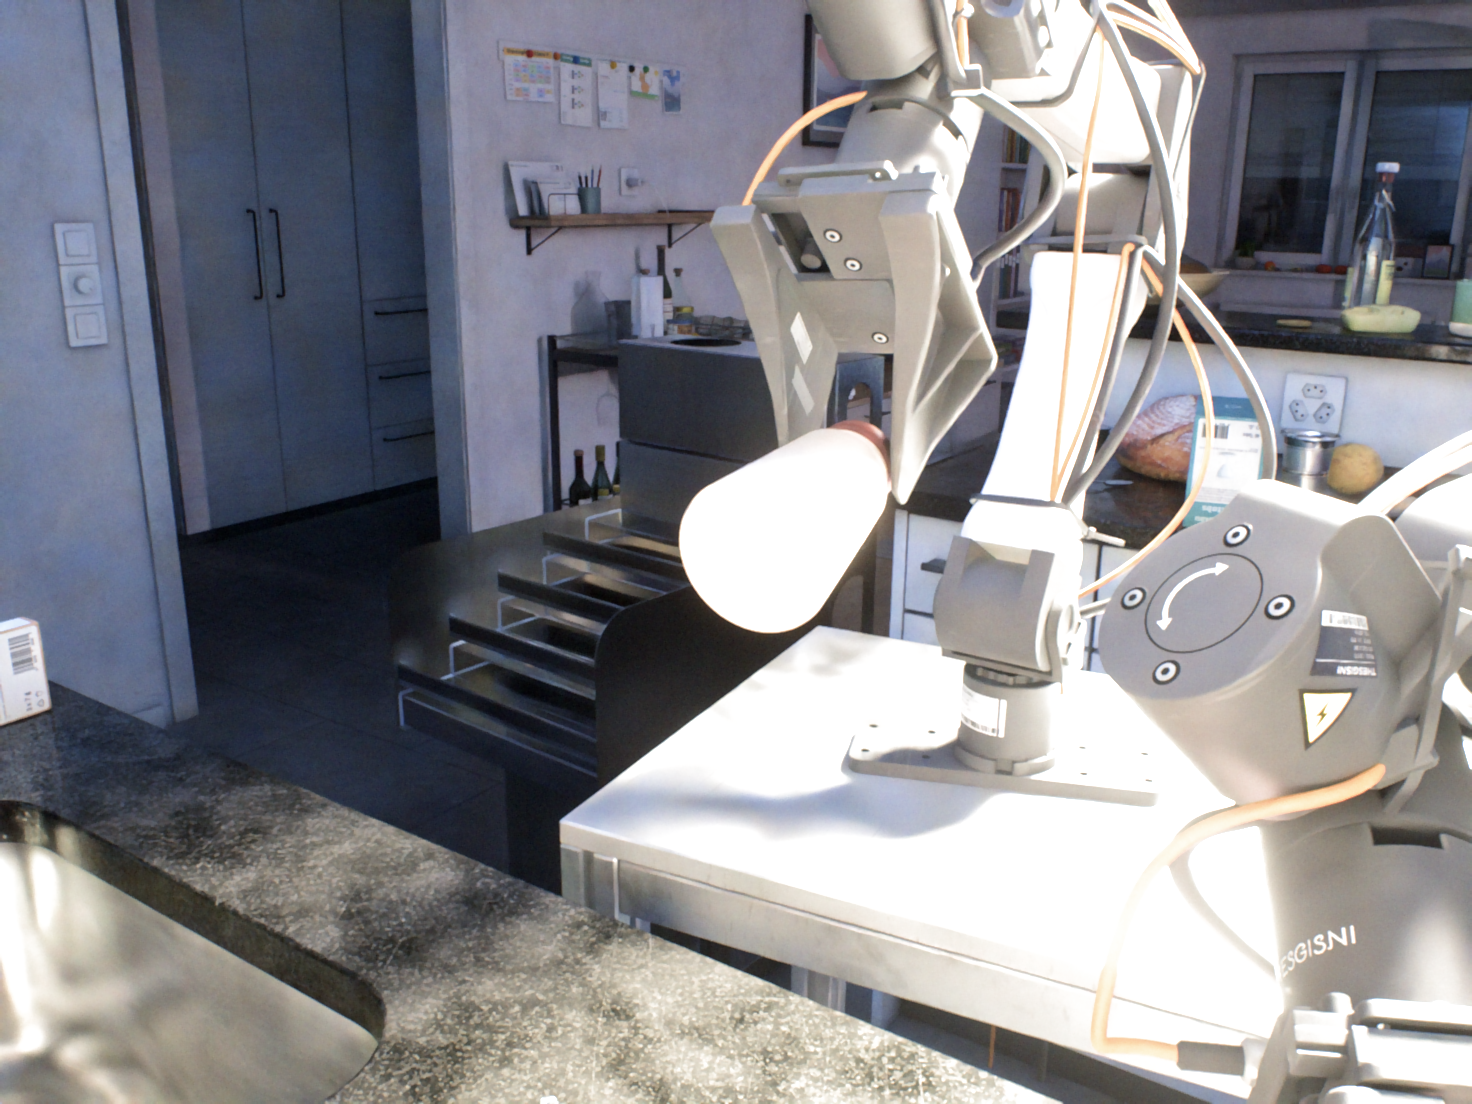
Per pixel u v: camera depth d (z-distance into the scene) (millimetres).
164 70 4103
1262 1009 575
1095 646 1616
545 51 3748
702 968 647
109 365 2793
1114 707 914
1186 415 1743
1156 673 291
